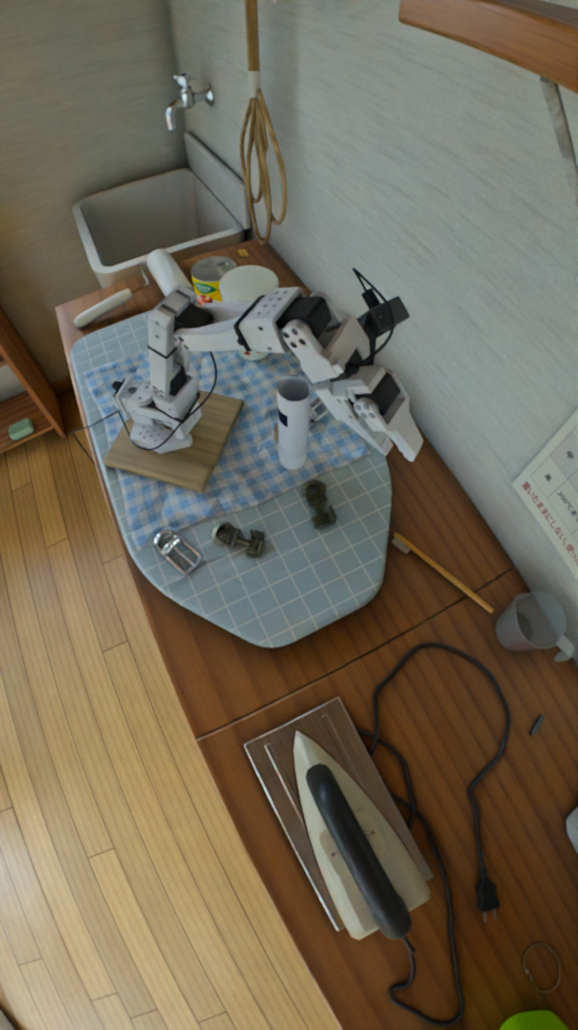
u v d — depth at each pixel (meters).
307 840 0.439
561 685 0.522
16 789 1.066
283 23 0.462
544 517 0.494
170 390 0.504
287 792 0.459
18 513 1.436
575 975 0.364
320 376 0.346
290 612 0.531
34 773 1.090
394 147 0.435
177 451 0.609
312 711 0.501
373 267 0.602
